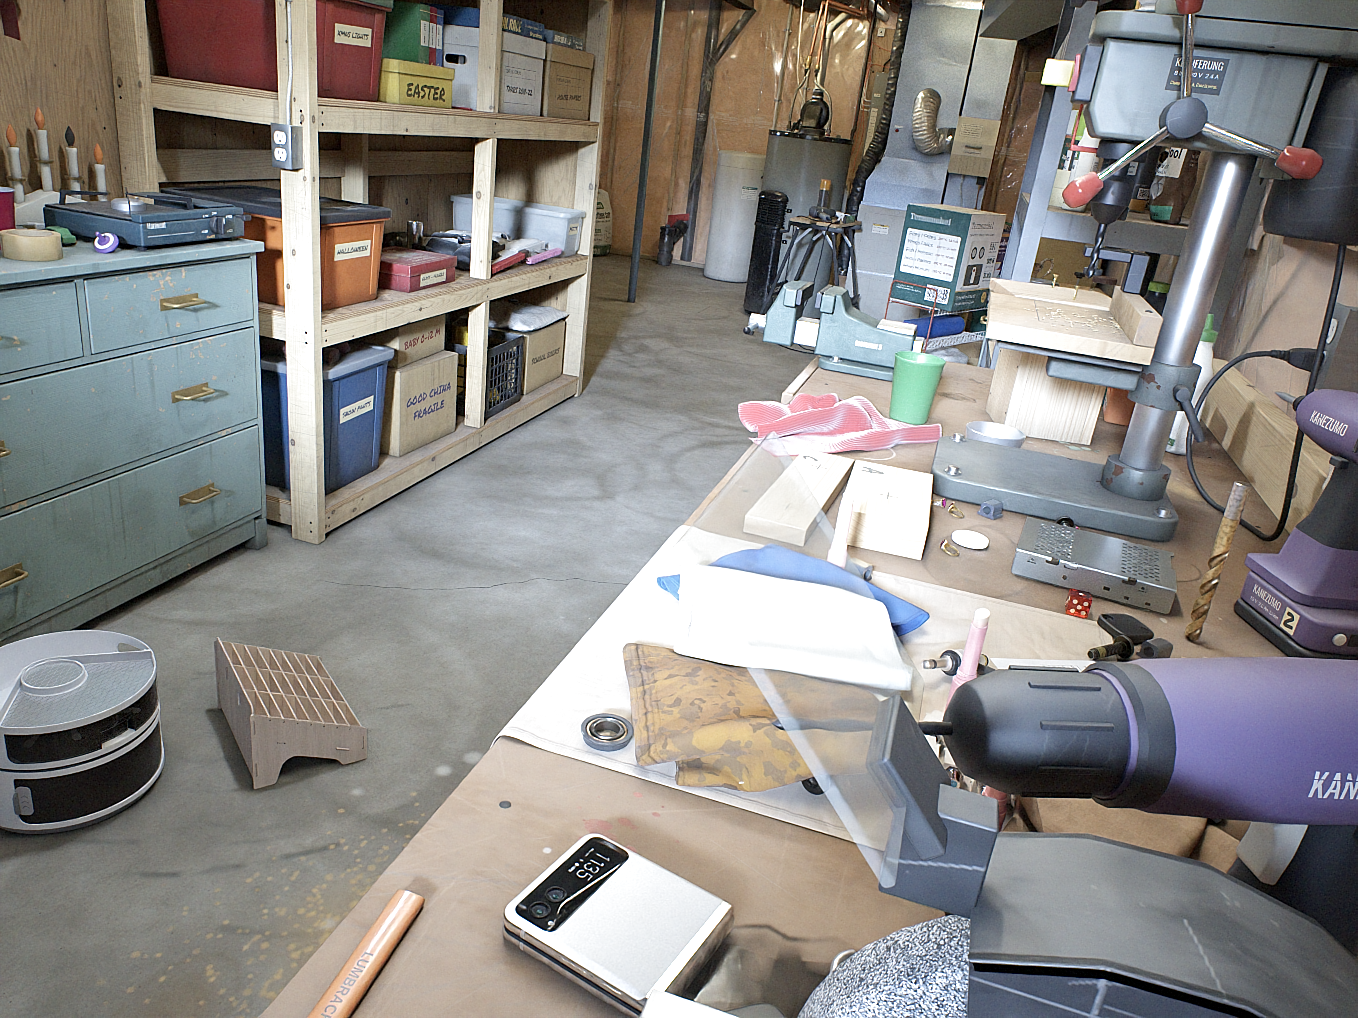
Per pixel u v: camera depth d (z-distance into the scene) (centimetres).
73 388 207.9
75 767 166.7
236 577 262.6
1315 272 151.4
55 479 208.5
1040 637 84.9
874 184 654.9
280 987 147.3
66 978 144.6
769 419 133.2
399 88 285.0
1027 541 98.3
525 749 62.2
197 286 235.1
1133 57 100.2
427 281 322.4
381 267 311.8
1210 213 104.9
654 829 56.6
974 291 439.0
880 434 131.5
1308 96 96.7
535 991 45.4
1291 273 159.3
